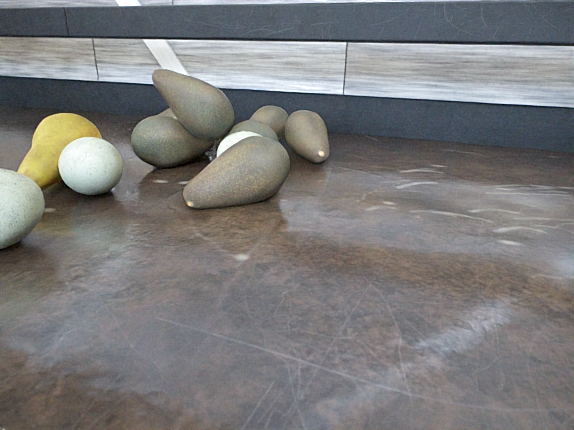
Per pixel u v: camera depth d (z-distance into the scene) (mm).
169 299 235
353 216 368
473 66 665
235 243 308
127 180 453
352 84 739
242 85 812
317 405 166
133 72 886
